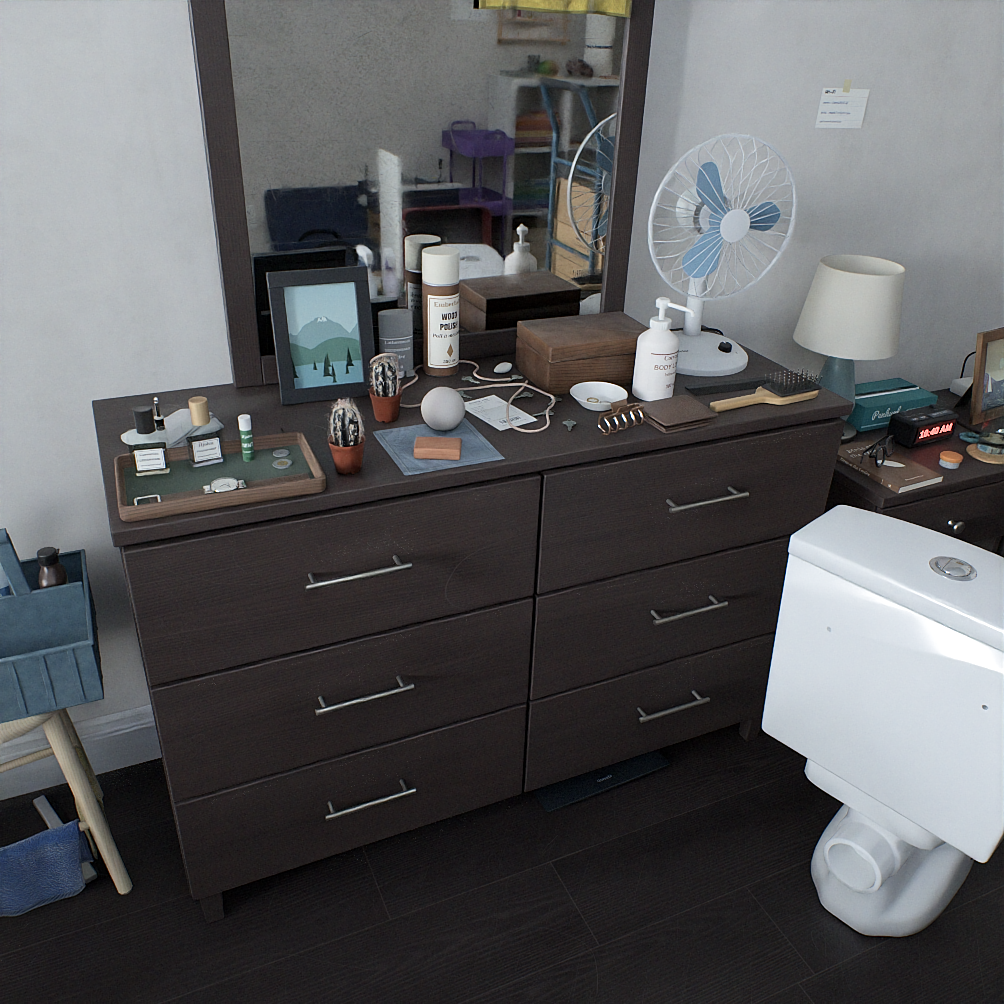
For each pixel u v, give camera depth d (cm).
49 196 137.4
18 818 176.9
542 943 157.2
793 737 142.1
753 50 174.8
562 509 145.0
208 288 153.2
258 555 125.9
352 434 128.3
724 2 167.9
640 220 181.8
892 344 189.9
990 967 156.0
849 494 190.5
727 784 190.6
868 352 188.0
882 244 211.5
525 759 170.5
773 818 183.1
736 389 165.0
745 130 182.3
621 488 148.2
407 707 150.9
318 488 125.5
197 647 128.7
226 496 120.8
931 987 152.5
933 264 221.4
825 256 195.1
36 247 139.8
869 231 208.1
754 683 188.6
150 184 142.3
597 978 151.9
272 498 123.6
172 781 137.8
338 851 160.0
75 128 134.7
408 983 150.1
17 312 142.8
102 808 161.0
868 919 158.3
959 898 168.0
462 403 143.0
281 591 130.2
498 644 152.9
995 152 212.9
